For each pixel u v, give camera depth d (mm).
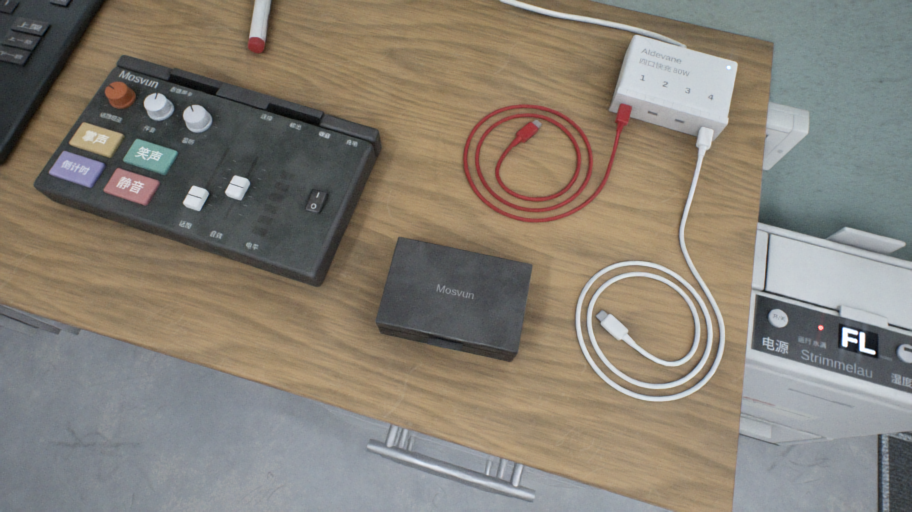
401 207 516
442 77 573
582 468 435
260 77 568
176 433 1147
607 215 518
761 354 725
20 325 1113
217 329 470
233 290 483
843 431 903
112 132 496
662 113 538
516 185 528
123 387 1179
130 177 479
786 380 762
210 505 1098
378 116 553
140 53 576
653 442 443
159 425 1152
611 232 511
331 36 590
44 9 578
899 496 1126
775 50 610
